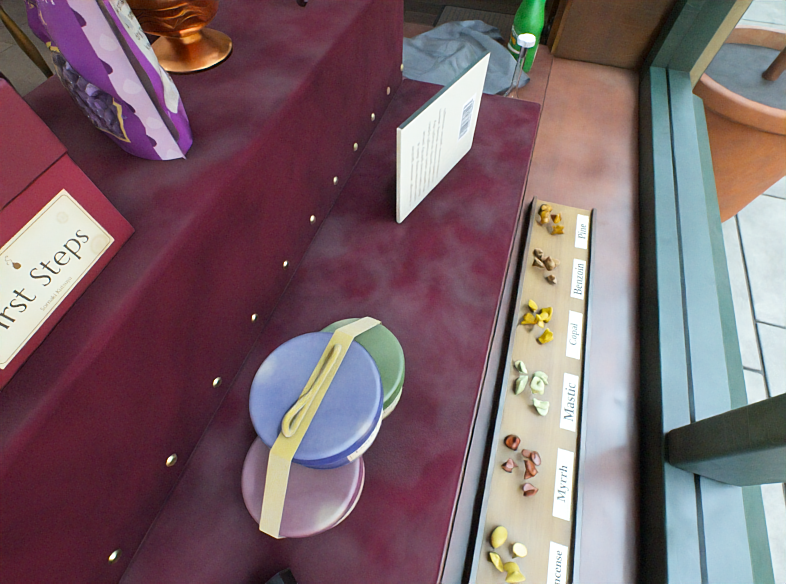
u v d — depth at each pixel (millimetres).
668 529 337
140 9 254
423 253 373
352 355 217
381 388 208
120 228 204
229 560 245
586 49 783
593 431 414
